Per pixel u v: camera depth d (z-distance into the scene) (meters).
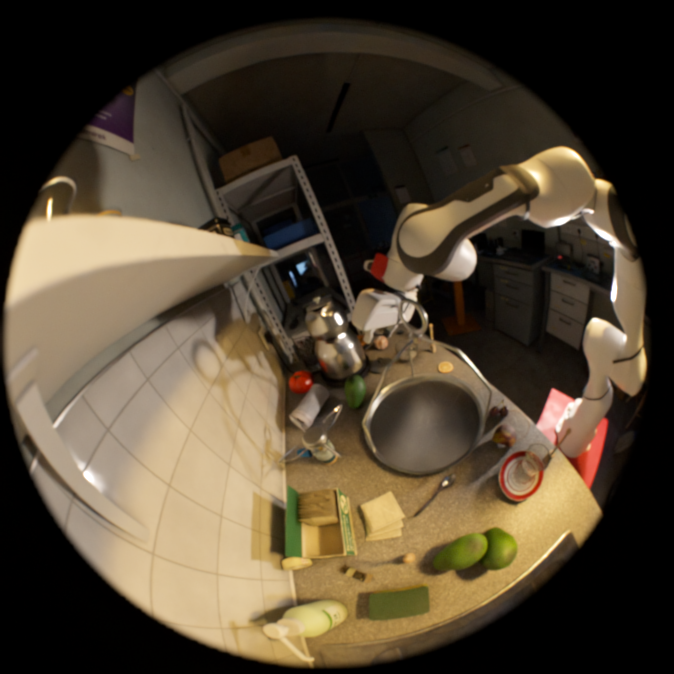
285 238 0.914
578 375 0.719
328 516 0.245
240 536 0.191
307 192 0.766
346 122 1.555
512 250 1.399
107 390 0.121
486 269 2.139
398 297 0.430
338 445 0.477
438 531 0.206
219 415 0.326
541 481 0.148
